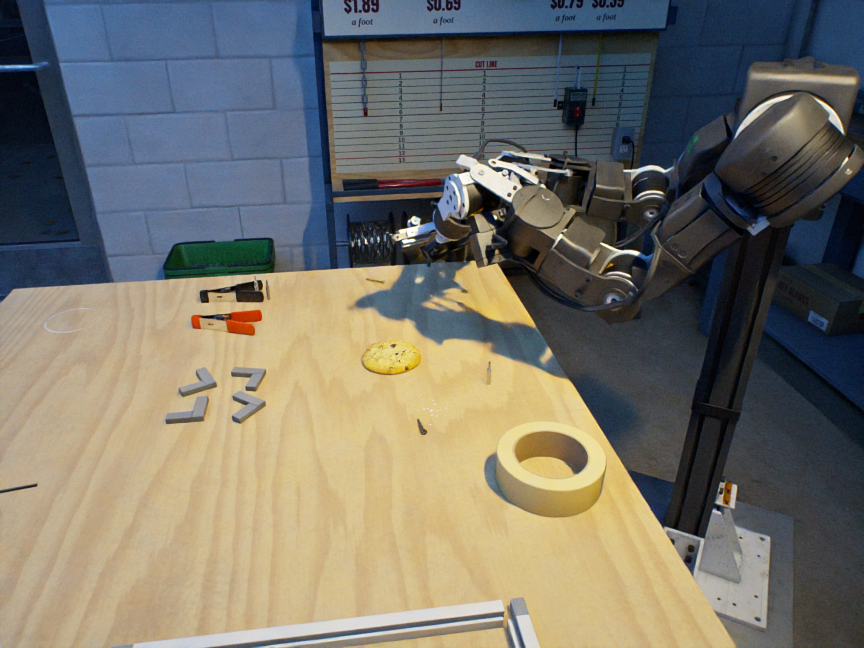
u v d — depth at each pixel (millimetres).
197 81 2686
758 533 1144
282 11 2607
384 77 2412
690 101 2996
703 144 950
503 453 697
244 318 1027
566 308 2949
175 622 563
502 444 710
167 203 2903
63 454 758
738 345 888
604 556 621
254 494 698
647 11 2373
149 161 2809
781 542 1139
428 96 2465
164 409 833
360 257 2784
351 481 714
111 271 3015
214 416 819
